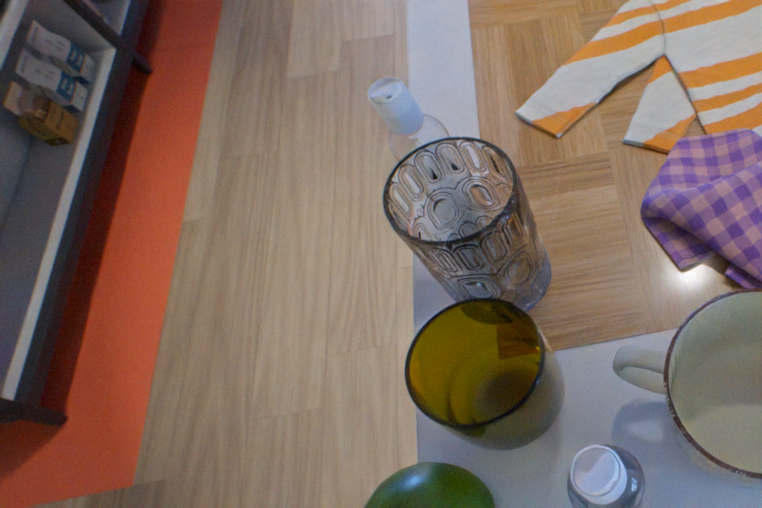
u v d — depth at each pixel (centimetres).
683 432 26.6
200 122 167.7
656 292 38.7
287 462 124.4
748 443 33.7
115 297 142.9
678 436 28.9
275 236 149.8
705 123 44.3
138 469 124.4
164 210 154.2
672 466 33.8
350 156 160.9
